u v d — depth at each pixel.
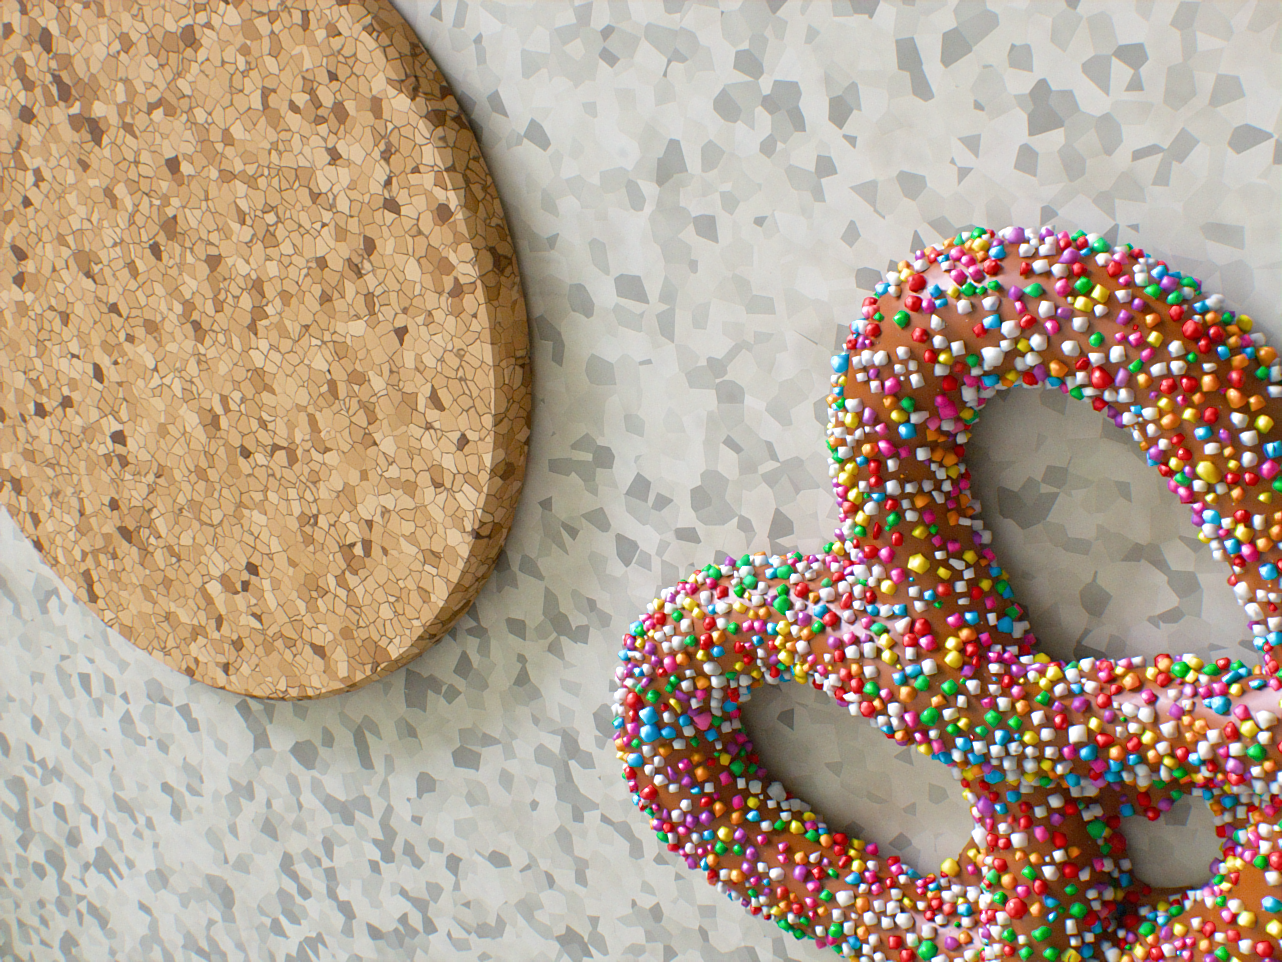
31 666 0.294
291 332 0.233
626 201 0.208
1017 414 0.189
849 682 0.192
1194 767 0.177
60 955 0.313
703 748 0.213
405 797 0.255
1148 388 0.168
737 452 0.209
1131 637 0.189
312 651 0.248
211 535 0.252
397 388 0.226
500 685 0.239
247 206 0.231
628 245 0.209
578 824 0.239
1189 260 0.175
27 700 0.297
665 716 0.210
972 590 0.189
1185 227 0.174
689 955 0.235
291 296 0.232
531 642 0.234
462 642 0.241
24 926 0.316
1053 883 0.189
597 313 0.214
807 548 0.208
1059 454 0.188
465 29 0.213
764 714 0.217
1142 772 0.181
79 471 0.264
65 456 0.265
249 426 0.242
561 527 0.226
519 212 0.216
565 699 0.234
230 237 0.234
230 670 0.258
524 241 0.217
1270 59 0.166
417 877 0.259
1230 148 0.170
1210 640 0.185
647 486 0.217
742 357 0.205
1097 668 0.187
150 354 0.249
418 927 0.261
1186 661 0.181
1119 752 0.180
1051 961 0.189
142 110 0.237
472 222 0.213
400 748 0.253
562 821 0.240
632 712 0.212
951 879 0.208
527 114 0.212
